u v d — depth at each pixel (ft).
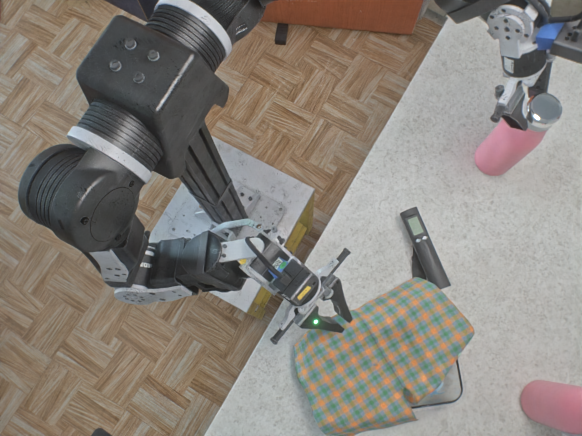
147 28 1.821
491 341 2.894
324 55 6.305
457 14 2.052
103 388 5.428
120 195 1.851
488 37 3.339
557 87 3.251
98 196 1.752
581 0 6.438
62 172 1.766
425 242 2.867
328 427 2.596
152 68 1.775
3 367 5.491
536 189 3.097
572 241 3.020
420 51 6.300
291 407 2.826
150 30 1.816
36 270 5.731
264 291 5.153
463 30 3.353
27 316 5.614
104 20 6.459
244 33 2.078
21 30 6.442
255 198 4.142
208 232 2.290
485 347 2.886
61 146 1.855
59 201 1.723
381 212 3.076
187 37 1.891
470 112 3.218
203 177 2.723
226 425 2.808
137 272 2.410
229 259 2.209
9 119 6.161
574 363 2.860
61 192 1.724
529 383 2.805
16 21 6.473
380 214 3.073
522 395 2.786
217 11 1.984
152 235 4.215
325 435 2.790
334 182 5.924
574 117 3.202
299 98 6.175
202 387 5.418
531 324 2.912
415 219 2.907
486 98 3.239
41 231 5.834
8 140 6.098
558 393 2.441
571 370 2.851
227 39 2.002
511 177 3.116
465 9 2.008
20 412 5.382
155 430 5.324
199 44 1.917
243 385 2.856
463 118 3.210
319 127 6.085
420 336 2.699
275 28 6.401
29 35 6.424
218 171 3.004
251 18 2.054
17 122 6.151
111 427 5.337
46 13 6.494
